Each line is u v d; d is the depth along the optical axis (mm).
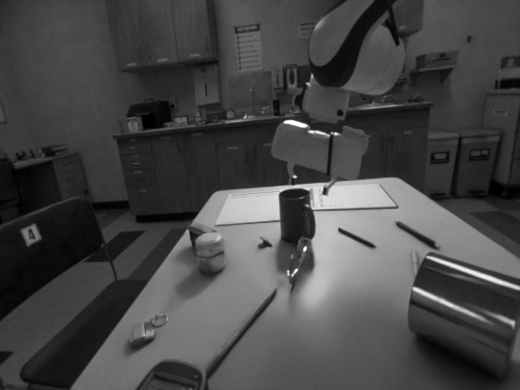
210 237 570
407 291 455
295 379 332
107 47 3217
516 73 2707
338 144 563
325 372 336
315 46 410
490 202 2696
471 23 2780
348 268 535
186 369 312
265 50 3052
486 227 2248
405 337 371
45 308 1839
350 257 570
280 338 393
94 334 892
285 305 456
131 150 2894
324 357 356
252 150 2761
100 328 916
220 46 3089
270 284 513
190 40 2797
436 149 2752
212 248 551
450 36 2830
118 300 1048
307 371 340
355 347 365
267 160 2772
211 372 352
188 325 435
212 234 582
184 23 2760
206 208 945
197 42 2795
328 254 590
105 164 3612
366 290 469
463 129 2928
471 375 312
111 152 3559
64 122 3519
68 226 1030
